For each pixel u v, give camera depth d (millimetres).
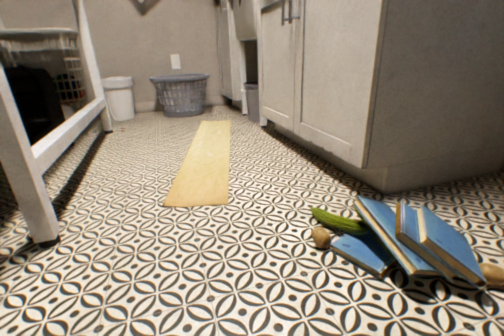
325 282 564
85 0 2052
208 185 1004
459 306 500
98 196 966
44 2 1989
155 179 1080
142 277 599
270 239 702
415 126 822
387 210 651
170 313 512
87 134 1775
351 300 521
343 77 848
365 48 730
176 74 2371
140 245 702
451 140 885
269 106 1475
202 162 1224
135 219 817
